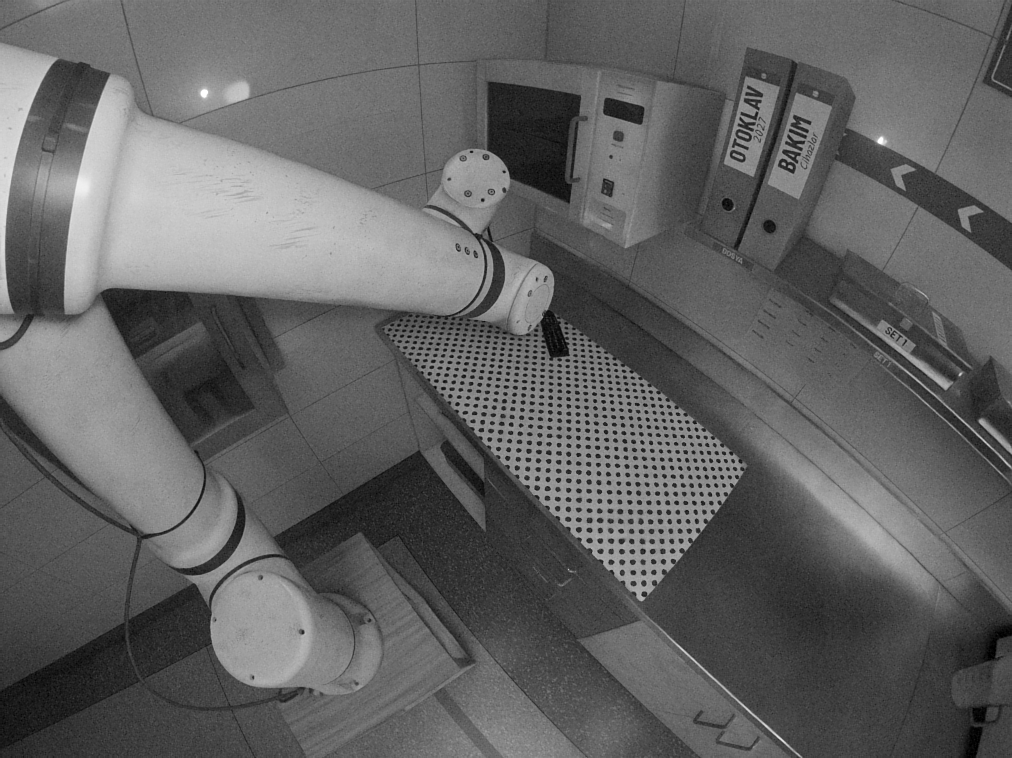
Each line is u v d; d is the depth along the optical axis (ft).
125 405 0.800
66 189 0.255
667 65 2.153
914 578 1.736
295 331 3.178
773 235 1.532
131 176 0.351
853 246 1.767
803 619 1.768
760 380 2.866
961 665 1.110
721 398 3.151
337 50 1.922
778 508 2.382
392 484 5.715
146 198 0.384
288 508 4.471
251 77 1.695
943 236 1.211
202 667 3.387
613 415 3.031
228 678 3.375
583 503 2.520
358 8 1.782
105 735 2.211
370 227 0.803
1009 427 0.770
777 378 2.729
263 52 1.632
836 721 1.221
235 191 0.512
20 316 0.444
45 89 0.191
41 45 0.696
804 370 2.468
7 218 0.203
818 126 1.075
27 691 2.070
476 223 1.802
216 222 0.501
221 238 0.523
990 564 1.237
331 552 2.239
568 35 2.594
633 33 2.172
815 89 0.992
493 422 2.982
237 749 2.720
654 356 3.504
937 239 1.252
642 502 2.508
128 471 0.829
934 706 1.007
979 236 1.010
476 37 2.430
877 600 1.714
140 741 2.361
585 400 3.135
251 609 1.182
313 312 3.199
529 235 4.438
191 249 0.489
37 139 0.201
